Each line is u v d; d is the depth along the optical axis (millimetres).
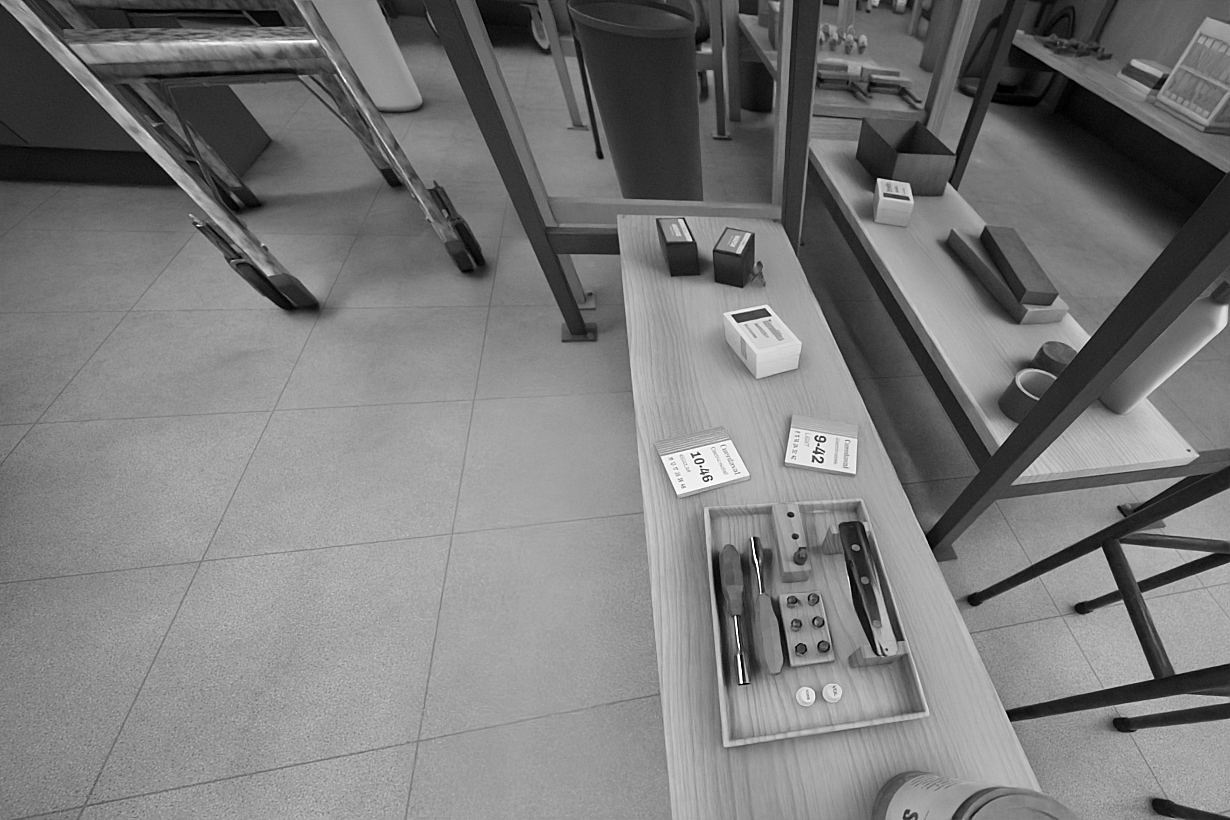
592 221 713
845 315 919
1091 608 584
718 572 354
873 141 790
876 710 312
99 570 489
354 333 727
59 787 391
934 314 601
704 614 340
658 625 332
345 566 523
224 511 541
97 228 789
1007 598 606
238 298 738
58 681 432
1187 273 252
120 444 572
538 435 660
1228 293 404
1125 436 512
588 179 1101
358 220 895
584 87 1041
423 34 1512
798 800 283
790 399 479
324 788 412
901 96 1001
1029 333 604
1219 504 752
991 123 1732
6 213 782
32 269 718
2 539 494
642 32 605
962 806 187
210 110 887
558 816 422
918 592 372
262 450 592
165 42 518
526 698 472
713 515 377
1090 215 1357
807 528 386
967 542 648
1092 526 693
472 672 479
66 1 603
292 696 448
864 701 314
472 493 595
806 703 300
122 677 439
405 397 668
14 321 658
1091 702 378
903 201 696
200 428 599
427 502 580
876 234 705
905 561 387
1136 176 1600
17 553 489
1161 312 275
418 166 1037
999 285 630
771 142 1367
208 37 539
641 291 551
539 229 622
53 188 834
